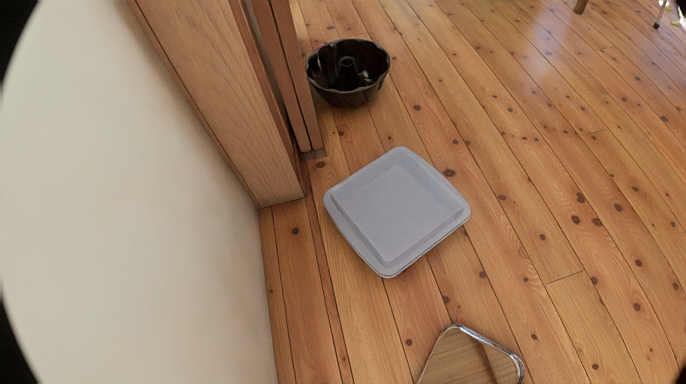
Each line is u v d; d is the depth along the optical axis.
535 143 0.839
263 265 0.713
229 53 0.452
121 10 0.337
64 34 0.231
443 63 1.039
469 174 0.803
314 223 0.761
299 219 0.770
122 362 0.222
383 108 0.948
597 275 0.642
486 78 0.987
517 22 1.148
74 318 0.189
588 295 0.623
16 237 0.158
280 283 0.690
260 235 0.755
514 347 0.587
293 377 0.590
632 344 0.561
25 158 0.177
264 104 0.543
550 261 0.669
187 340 0.326
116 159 0.283
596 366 0.551
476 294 0.647
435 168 0.821
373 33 1.158
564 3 1.215
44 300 0.168
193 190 0.446
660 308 0.588
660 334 0.561
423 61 1.051
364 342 0.615
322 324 0.639
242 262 0.578
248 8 0.588
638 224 0.693
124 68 0.327
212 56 0.448
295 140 0.864
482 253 0.692
